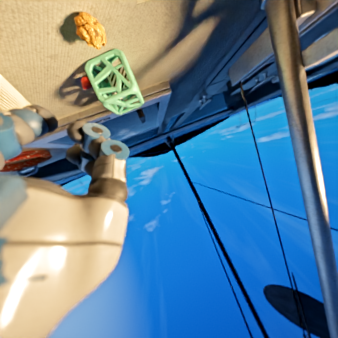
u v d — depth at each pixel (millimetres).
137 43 229
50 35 166
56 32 166
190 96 658
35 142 386
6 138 71
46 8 141
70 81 255
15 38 156
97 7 157
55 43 178
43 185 50
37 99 268
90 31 157
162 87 408
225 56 398
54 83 244
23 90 233
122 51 228
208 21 242
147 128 917
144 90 402
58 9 145
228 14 244
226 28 278
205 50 326
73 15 156
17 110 82
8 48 163
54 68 214
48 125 98
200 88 600
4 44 157
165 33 231
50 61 200
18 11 135
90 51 209
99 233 52
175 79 416
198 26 244
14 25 144
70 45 188
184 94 592
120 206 65
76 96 307
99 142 89
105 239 54
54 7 142
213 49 335
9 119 73
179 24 224
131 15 180
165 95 420
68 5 145
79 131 88
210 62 396
